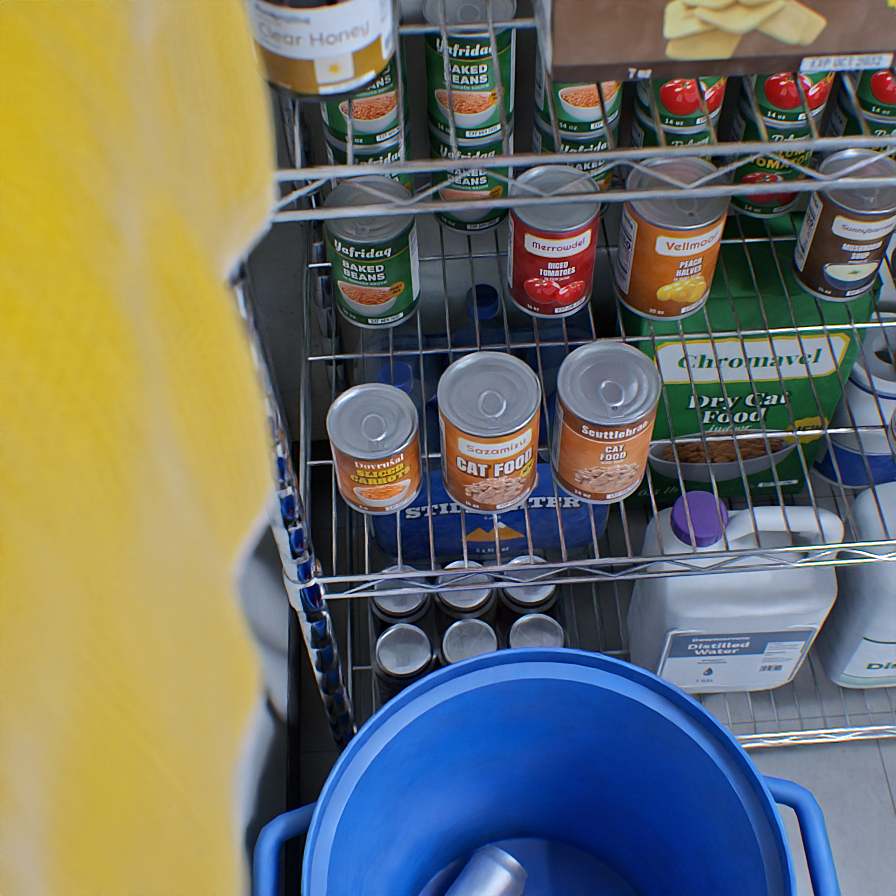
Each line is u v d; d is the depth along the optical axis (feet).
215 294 0.732
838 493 5.261
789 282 3.681
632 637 4.186
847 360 3.951
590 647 4.882
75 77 0.552
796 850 4.404
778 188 1.955
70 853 0.509
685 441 3.204
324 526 5.231
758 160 3.460
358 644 4.914
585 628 4.930
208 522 0.804
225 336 0.753
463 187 3.462
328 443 5.105
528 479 3.027
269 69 1.921
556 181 3.251
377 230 3.162
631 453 2.916
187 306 0.705
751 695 4.748
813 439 4.344
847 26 1.894
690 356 3.885
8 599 0.436
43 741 0.472
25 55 0.527
